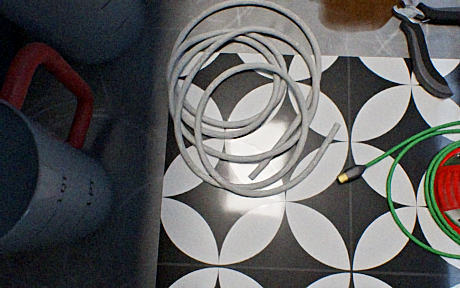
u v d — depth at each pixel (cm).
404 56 44.6
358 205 41.4
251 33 44.6
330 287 39.9
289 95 43.7
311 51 44.8
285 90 43.9
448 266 40.1
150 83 44.4
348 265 40.2
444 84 42.4
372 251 40.5
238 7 46.0
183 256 40.7
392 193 41.5
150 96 44.1
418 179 41.8
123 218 41.7
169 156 42.7
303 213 41.3
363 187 41.7
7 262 41.0
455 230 40.2
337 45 44.9
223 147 42.7
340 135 42.8
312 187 41.8
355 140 42.7
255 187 41.2
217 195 41.8
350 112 43.3
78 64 45.0
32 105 44.2
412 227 40.8
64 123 43.7
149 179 42.4
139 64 44.9
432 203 40.5
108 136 43.4
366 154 42.4
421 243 40.1
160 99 44.1
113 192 42.2
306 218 41.2
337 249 40.6
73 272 40.7
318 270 40.2
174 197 41.8
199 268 40.4
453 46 44.7
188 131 43.1
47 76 44.8
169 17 45.9
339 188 41.7
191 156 42.6
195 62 44.6
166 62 44.9
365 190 41.6
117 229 41.5
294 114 43.3
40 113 44.0
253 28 44.1
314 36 45.2
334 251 40.5
